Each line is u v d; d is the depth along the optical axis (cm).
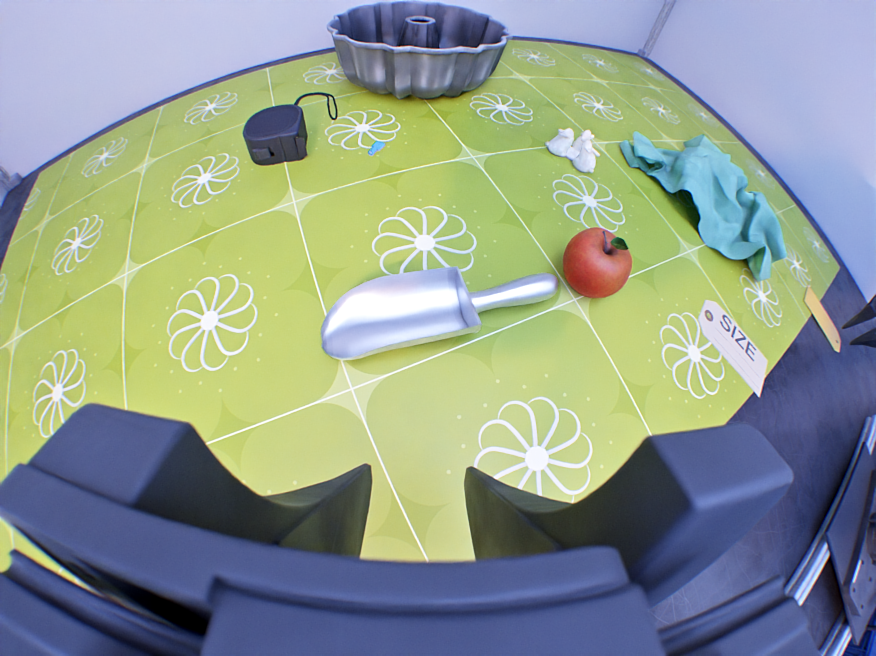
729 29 47.6
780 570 20.1
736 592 19.4
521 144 39.0
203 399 22.2
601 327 29.0
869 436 25.9
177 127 35.9
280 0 36.4
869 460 23.6
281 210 30.4
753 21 41.2
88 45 23.7
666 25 61.9
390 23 42.6
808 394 29.5
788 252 41.2
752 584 19.6
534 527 5.8
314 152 34.5
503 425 24.5
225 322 25.0
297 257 28.3
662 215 37.3
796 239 44.0
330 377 24.4
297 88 41.0
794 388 29.5
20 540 12.7
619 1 55.5
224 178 31.8
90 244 26.3
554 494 22.6
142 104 37.9
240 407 22.5
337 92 40.9
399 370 25.3
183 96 40.2
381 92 39.1
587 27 62.0
